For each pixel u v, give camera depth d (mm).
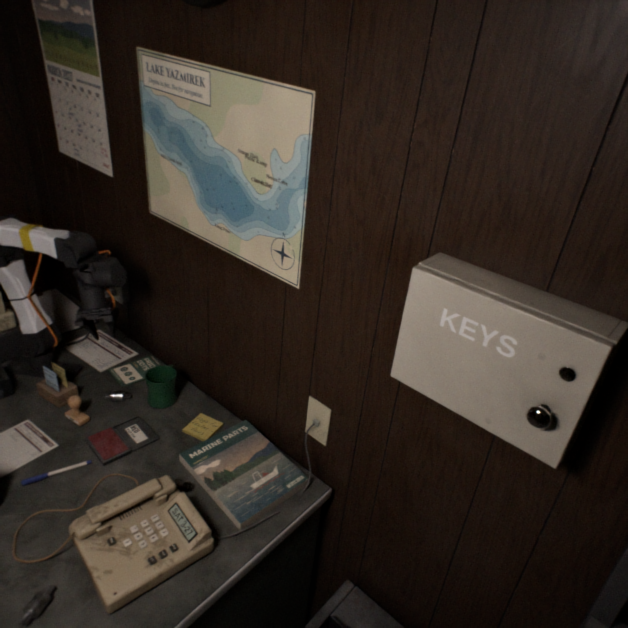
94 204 1624
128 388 1519
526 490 931
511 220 788
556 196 737
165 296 1533
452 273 813
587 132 687
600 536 867
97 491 1206
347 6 851
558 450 763
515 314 736
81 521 1062
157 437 1359
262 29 978
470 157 798
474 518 1032
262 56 999
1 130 1714
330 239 1037
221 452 1312
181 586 1036
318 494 1260
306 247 1088
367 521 1257
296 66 955
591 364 691
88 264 1281
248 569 1099
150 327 1657
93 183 1584
